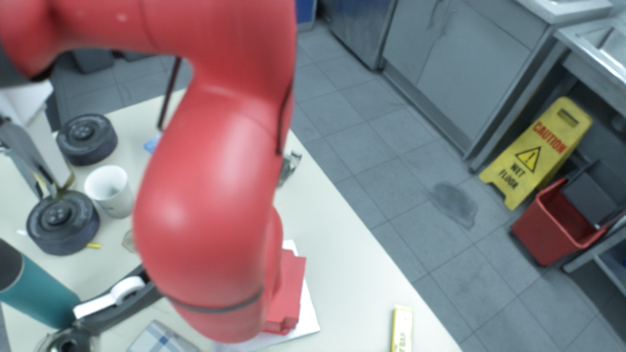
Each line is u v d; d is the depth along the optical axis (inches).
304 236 28.11
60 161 14.06
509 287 59.57
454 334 53.77
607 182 58.41
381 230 63.24
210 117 7.75
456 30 64.11
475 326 54.87
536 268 62.41
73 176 27.47
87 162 29.10
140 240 7.13
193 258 6.96
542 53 53.87
